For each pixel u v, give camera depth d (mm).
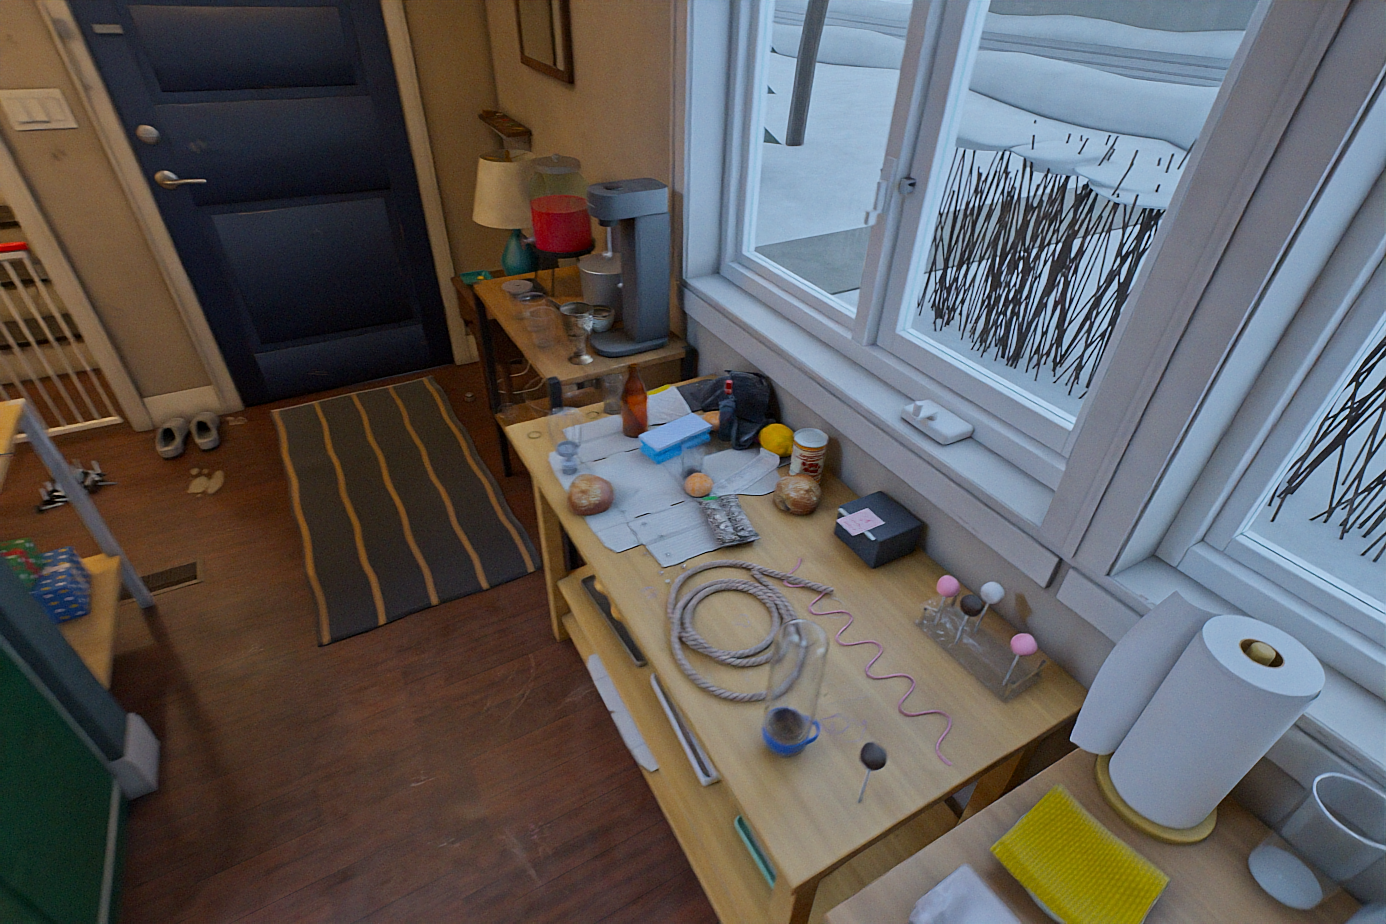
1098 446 1002
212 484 2737
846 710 1108
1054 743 1249
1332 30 681
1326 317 840
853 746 1059
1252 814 977
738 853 1419
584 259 2105
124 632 2162
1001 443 1296
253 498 2676
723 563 1351
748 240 1915
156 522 2559
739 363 1837
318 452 2910
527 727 1922
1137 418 938
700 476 1514
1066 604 1126
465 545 2484
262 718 1934
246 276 2906
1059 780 982
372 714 1947
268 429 3046
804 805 985
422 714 1949
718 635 1221
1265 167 750
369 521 2577
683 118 1727
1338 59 686
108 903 1525
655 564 1358
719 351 1913
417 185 3026
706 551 1385
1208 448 965
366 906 1569
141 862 1640
